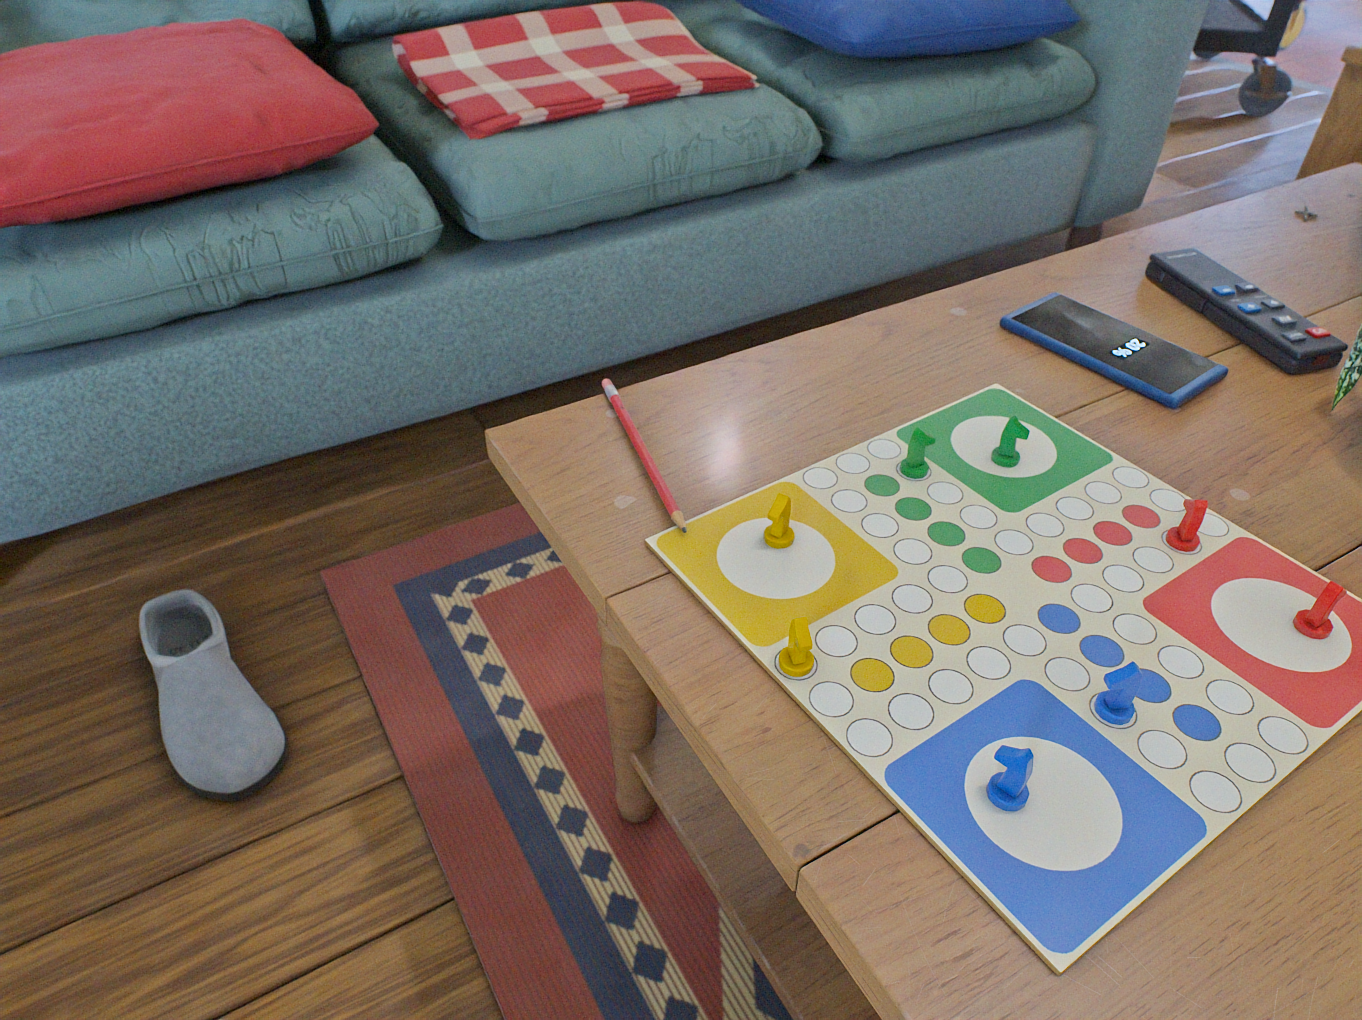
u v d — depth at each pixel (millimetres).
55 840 875
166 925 815
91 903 829
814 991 655
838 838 414
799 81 1322
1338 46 2950
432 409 1177
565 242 1170
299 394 1078
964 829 413
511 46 1266
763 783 435
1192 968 372
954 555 546
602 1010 759
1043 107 1417
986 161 1431
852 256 1394
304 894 837
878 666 483
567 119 1152
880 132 1274
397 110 1235
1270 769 438
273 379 1052
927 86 1306
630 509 582
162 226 930
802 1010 645
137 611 1095
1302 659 488
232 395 1040
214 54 990
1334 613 513
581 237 1180
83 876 848
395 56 1276
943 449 624
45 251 895
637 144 1132
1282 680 478
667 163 1148
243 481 1278
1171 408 669
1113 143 1528
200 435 1048
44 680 1017
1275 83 2391
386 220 1008
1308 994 365
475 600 1104
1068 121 1516
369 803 906
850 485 595
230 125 908
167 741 913
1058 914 384
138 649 1051
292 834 881
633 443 624
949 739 449
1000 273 827
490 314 1143
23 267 884
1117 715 454
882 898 393
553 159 1087
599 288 1200
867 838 414
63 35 1165
